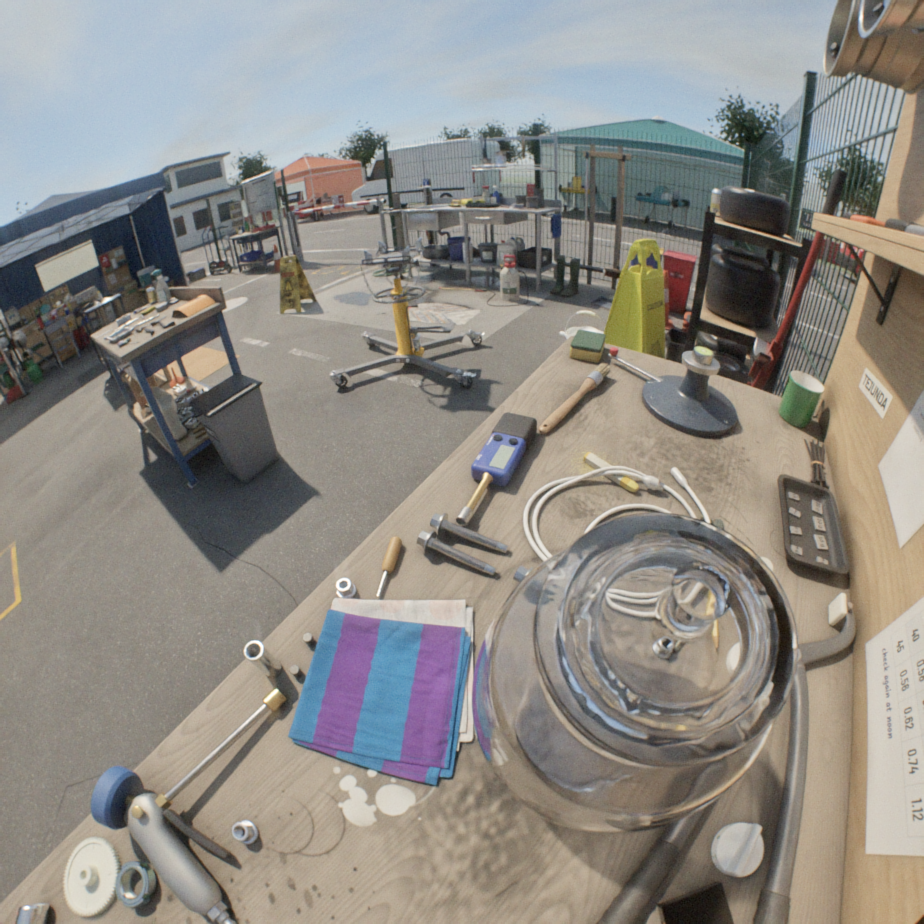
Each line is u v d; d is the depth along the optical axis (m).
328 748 0.275
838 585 0.335
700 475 0.517
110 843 0.166
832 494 0.424
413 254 2.289
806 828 0.159
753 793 0.198
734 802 0.198
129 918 0.125
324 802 0.238
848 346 0.486
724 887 0.146
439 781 0.257
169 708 0.955
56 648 1.039
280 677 0.333
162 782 0.225
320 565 1.470
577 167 10.867
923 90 0.201
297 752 0.273
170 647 1.145
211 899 0.146
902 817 0.110
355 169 15.355
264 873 0.179
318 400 2.442
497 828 0.221
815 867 0.134
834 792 0.172
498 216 3.578
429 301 3.807
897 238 0.184
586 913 0.155
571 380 0.738
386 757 0.270
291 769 0.259
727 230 0.917
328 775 0.258
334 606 0.389
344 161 14.776
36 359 4.733
